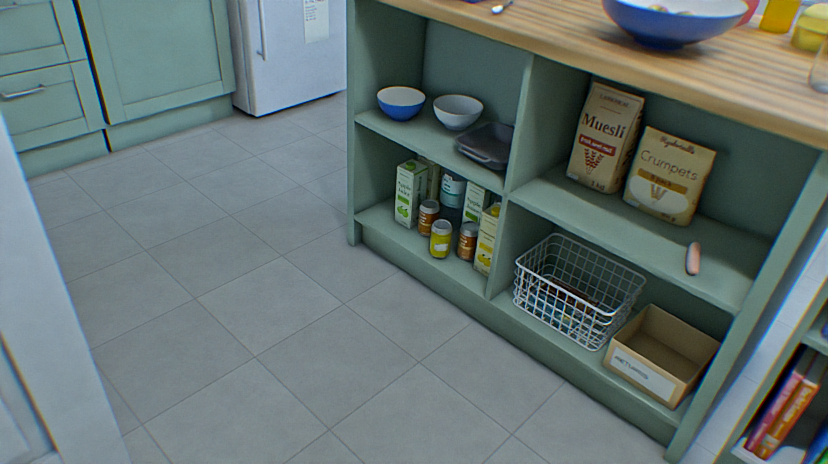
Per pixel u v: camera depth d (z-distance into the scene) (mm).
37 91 2149
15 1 2011
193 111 2761
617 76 1155
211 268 1980
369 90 1822
